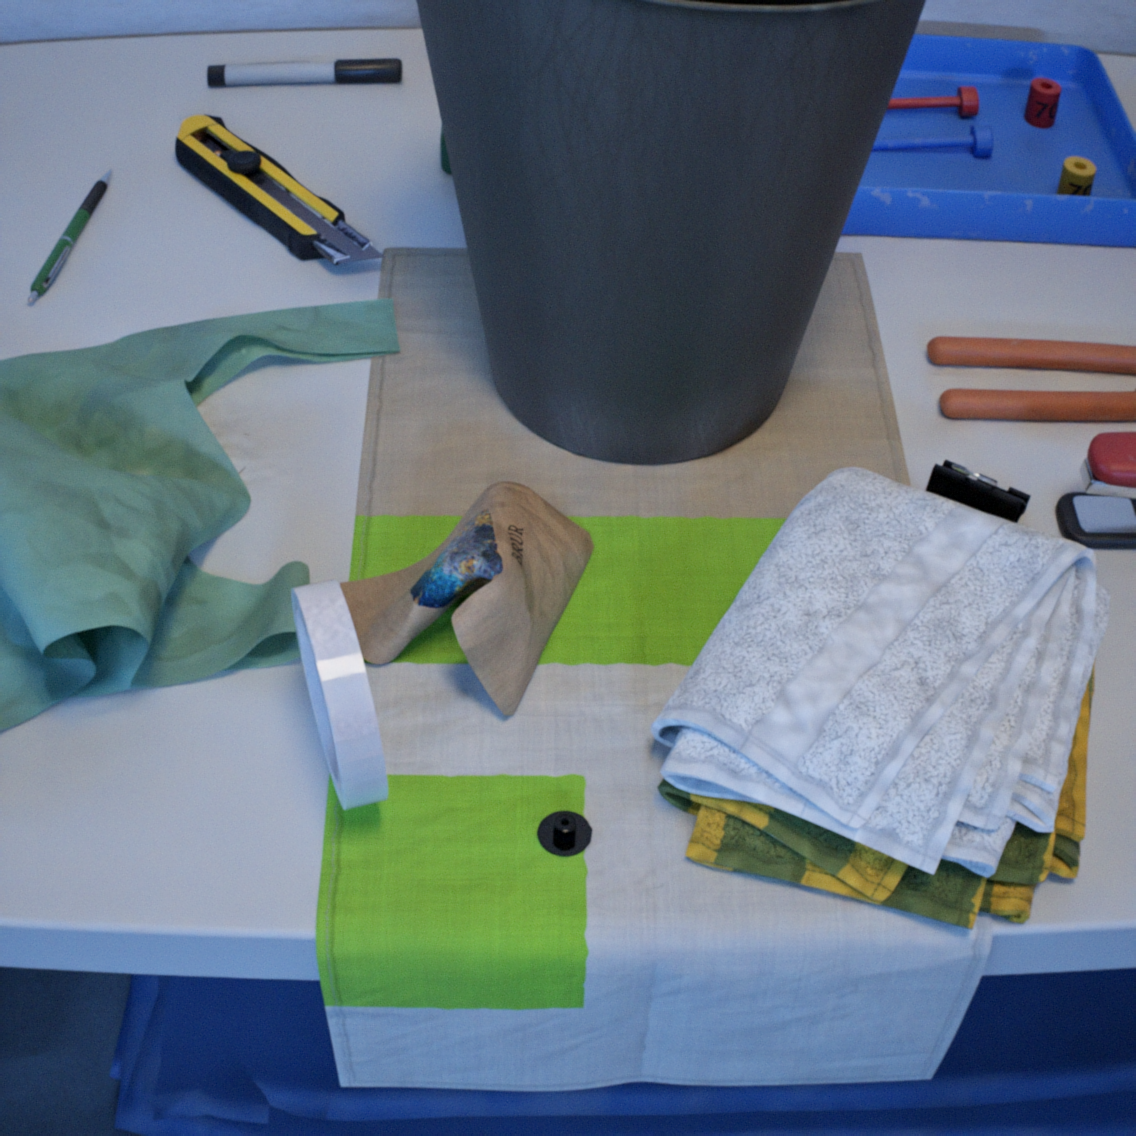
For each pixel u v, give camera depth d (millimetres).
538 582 830
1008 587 794
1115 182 1126
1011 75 1205
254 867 764
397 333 1009
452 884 758
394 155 1136
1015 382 990
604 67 739
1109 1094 1371
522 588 808
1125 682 839
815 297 895
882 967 751
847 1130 1356
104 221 1088
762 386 916
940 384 987
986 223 1069
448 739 813
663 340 860
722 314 849
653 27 715
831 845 749
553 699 829
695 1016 783
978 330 1021
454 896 753
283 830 778
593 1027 790
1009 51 1189
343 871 762
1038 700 762
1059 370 998
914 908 739
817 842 750
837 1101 1373
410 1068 823
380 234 1076
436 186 1111
